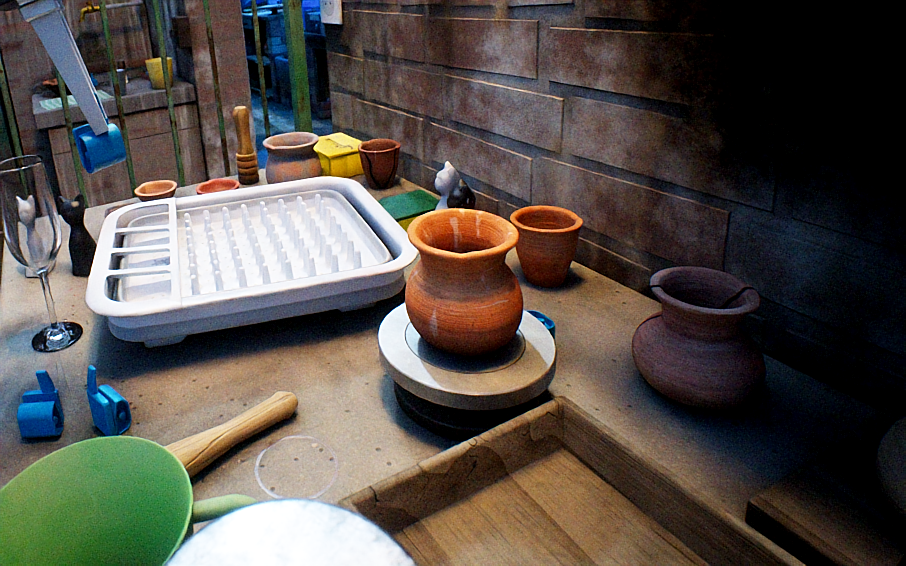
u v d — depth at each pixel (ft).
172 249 2.430
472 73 2.932
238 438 1.654
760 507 1.261
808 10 1.593
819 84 1.602
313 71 16.329
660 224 2.138
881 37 1.458
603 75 2.235
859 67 1.512
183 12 8.021
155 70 8.051
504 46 2.688
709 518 1.177
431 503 1.373
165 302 1.996
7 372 2.133
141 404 1.897
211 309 2.055
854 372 1.648
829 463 1.335
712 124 1.889
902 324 1.526
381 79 3.721
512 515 1.354
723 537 1.156
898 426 1.196
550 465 1.471
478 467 1.410
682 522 1.236
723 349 1.556
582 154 2.399
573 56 2.346
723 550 1.161
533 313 1.967
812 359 1.746
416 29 3.275
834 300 1.669
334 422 1.733
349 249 2.340
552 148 2.540
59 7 1.565
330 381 1.905
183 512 1.145
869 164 1.530
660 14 1.978
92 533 1.245
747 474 1.413
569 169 2.479
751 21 1.728
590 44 2.263
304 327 2.204
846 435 1.403
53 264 2.889
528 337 1.704
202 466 1.584
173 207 2.840
